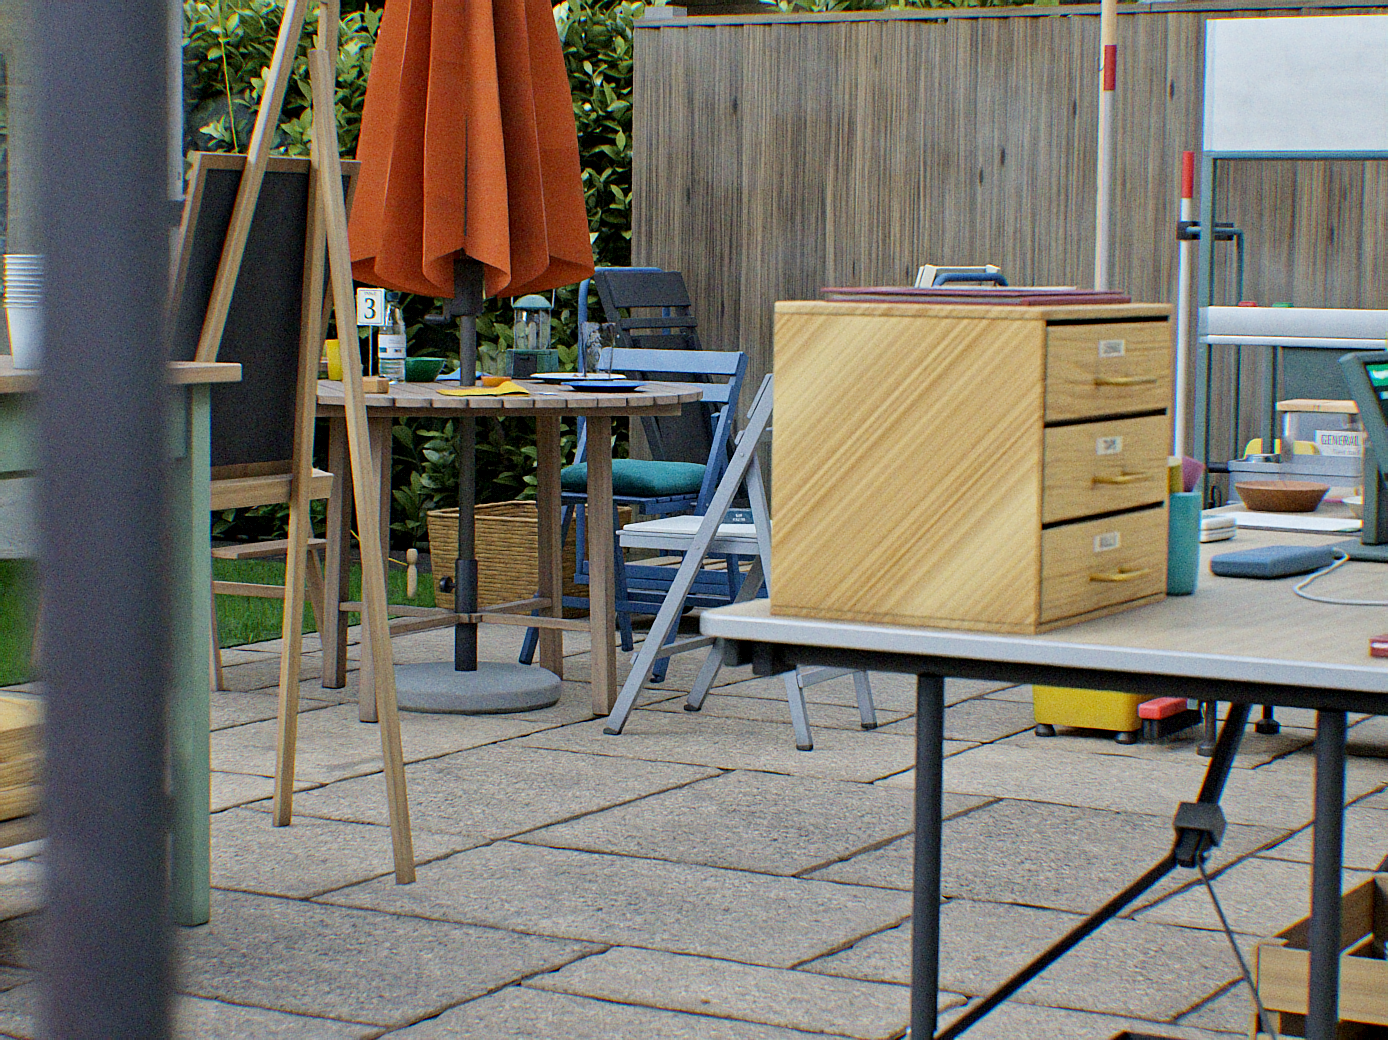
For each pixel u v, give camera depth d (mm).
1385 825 5757
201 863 4777
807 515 2642
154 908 356
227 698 7171
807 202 9489
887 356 2594
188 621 4732
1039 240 9117
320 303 5302
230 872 5190
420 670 7169
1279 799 6017
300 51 10729
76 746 351
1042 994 4410
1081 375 2601
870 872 5263
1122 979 4507
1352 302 8669
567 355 10080
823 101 9444
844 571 2629
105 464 348
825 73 9434
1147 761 6446
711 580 8322
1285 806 5941
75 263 346
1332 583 2981
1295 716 7100
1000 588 2558
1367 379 3145
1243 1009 4339
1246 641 2525
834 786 6097
